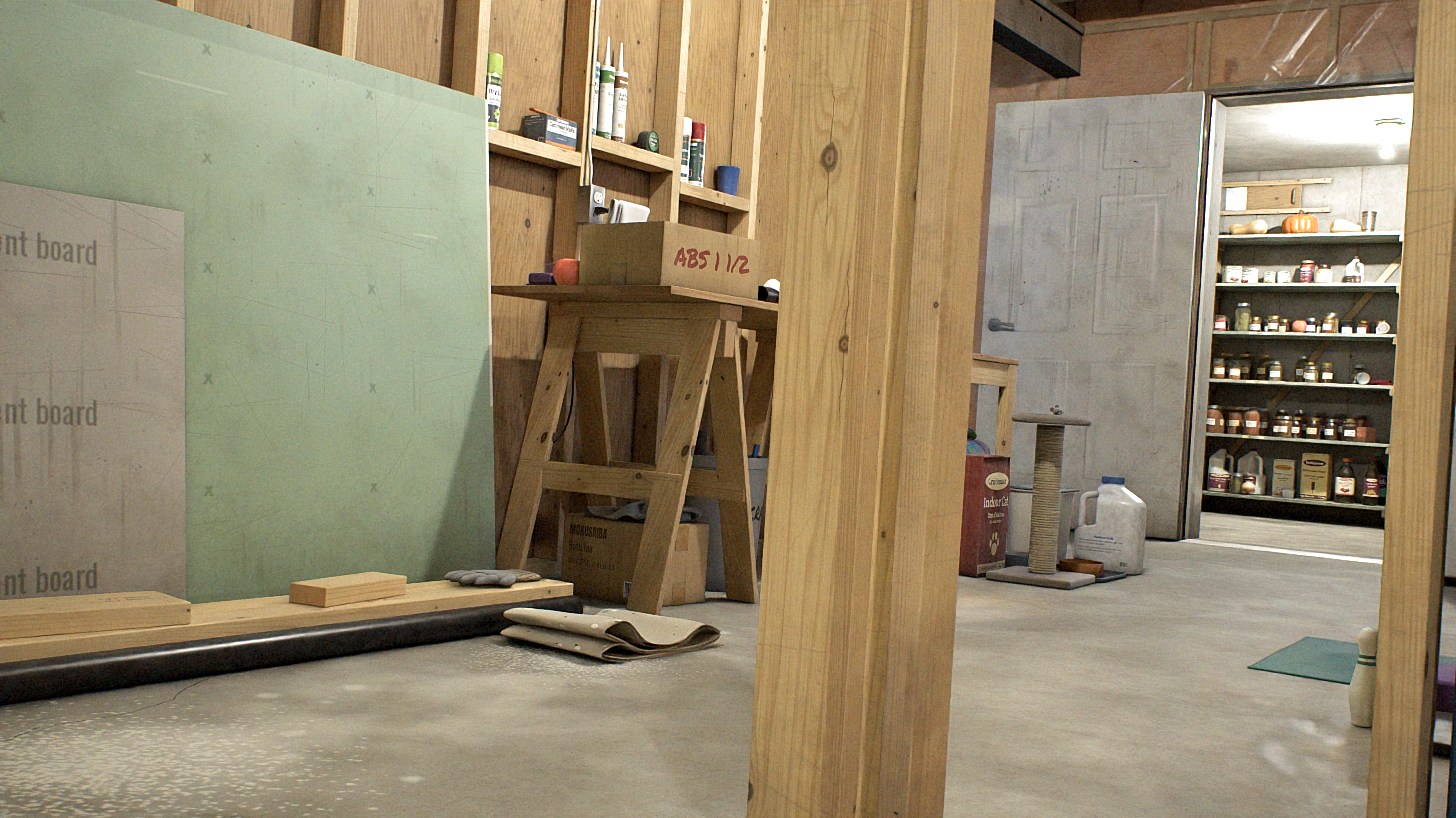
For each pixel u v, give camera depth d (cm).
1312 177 846.7
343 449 290.4
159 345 255.2
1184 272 610.6
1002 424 474.4
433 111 317.1
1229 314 873.5
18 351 233.5
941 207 143.8
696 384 319.7
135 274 252.1
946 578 148.4
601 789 172.9
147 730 187.0
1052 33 619.7
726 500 339.3
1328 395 837.0
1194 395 618.2
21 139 237.4
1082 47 648.5
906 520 145.0
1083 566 441.3
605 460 360.9
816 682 136.9
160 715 195.9
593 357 355.8
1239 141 781.6
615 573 328.9
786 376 140.3
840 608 137.5
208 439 264.0
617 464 359.1
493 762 182.2
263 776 169.4
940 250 143.7
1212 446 877.1
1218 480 849.3
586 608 317.2
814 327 138.5
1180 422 609.7
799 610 138.4
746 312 349.0
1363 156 801.5
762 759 140.5
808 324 138.9
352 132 297.2
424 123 314.6
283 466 277.7
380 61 322.0
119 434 247.6
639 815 163.2
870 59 136.5
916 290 145.2
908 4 152.8
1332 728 236.7
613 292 312.1
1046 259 642.0
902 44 141.7
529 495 340.1
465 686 227.1
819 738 136.5
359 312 296.0
